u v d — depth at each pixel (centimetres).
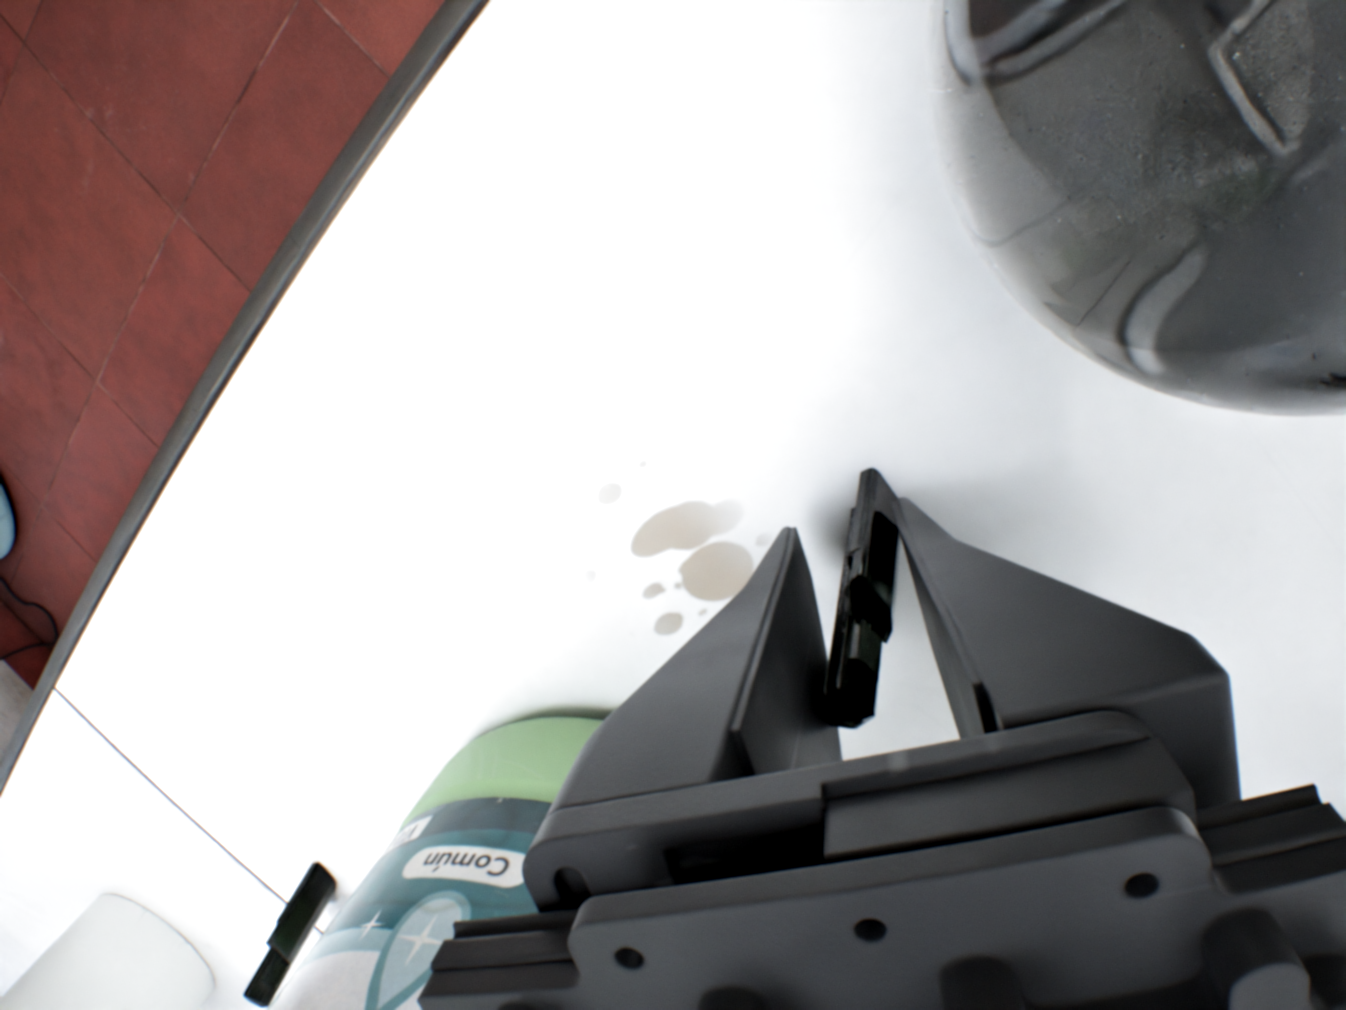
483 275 15.5
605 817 7.7
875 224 13.2
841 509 15.7
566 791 8.4
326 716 22.8
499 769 18.0
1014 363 13.6
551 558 18.1
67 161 126.6
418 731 22.0
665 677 10.3
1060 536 14.7
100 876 33.0
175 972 32.2
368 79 107.5
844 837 6.6
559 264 15.0
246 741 24.6
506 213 14.8
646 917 6.2
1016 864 5.5
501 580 18.8
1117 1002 5.7
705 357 15.1
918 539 12.1
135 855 30.8
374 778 23.5
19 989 28.5
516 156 14.3
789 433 15.3
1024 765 6.7
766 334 14.6
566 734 18.6
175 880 30.7
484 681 20.4
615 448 16.4
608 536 17.4
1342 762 15.1
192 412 19.0
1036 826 6.0
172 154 120.7
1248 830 5.8
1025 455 14.3
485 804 17.0
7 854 35.9
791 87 12.6
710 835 7.3
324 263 16.3
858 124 12.6
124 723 26.4
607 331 15.3
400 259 15.8
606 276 14.9
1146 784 5.9
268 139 115.4
